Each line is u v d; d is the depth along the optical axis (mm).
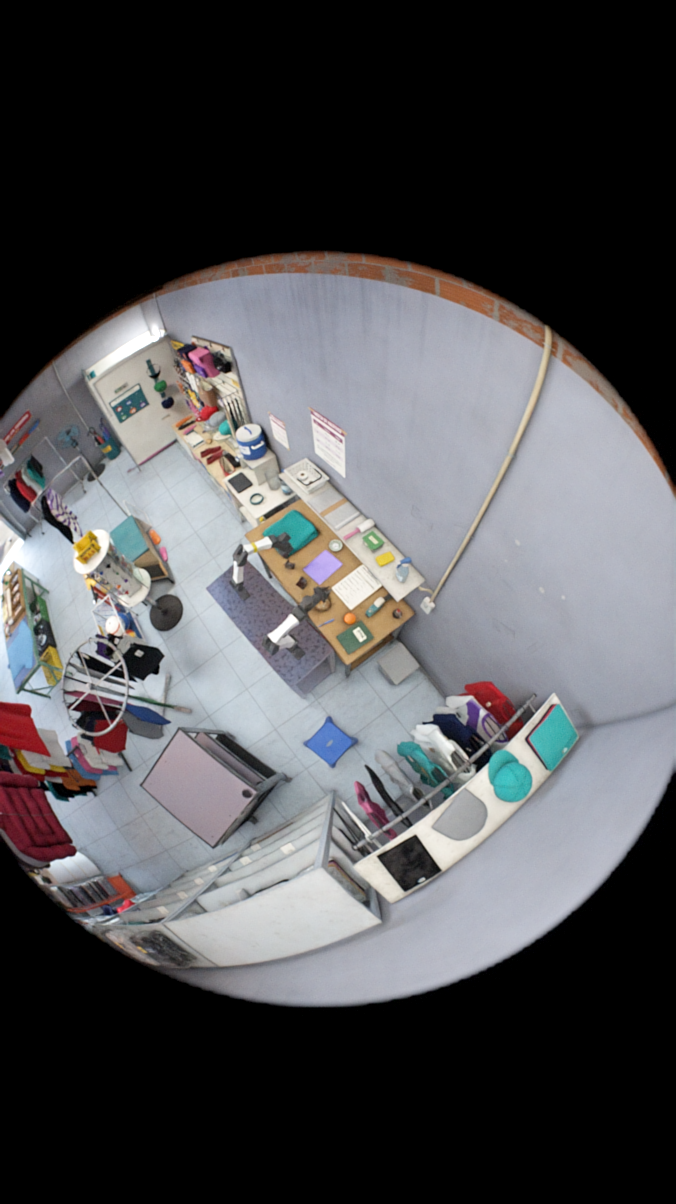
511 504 1054
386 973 532
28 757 1574
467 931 590
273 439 2566
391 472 1601
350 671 3061
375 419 1374
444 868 1160
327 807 2258
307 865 1451
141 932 857
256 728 3150
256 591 2608
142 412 3350
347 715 3138
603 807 644
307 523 2705
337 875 1293
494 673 1970
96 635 2272
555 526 917
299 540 2674
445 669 2682
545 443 720
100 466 4327
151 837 2848
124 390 2818
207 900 1384
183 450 4226
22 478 3026
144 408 3314
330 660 2673
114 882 2558
